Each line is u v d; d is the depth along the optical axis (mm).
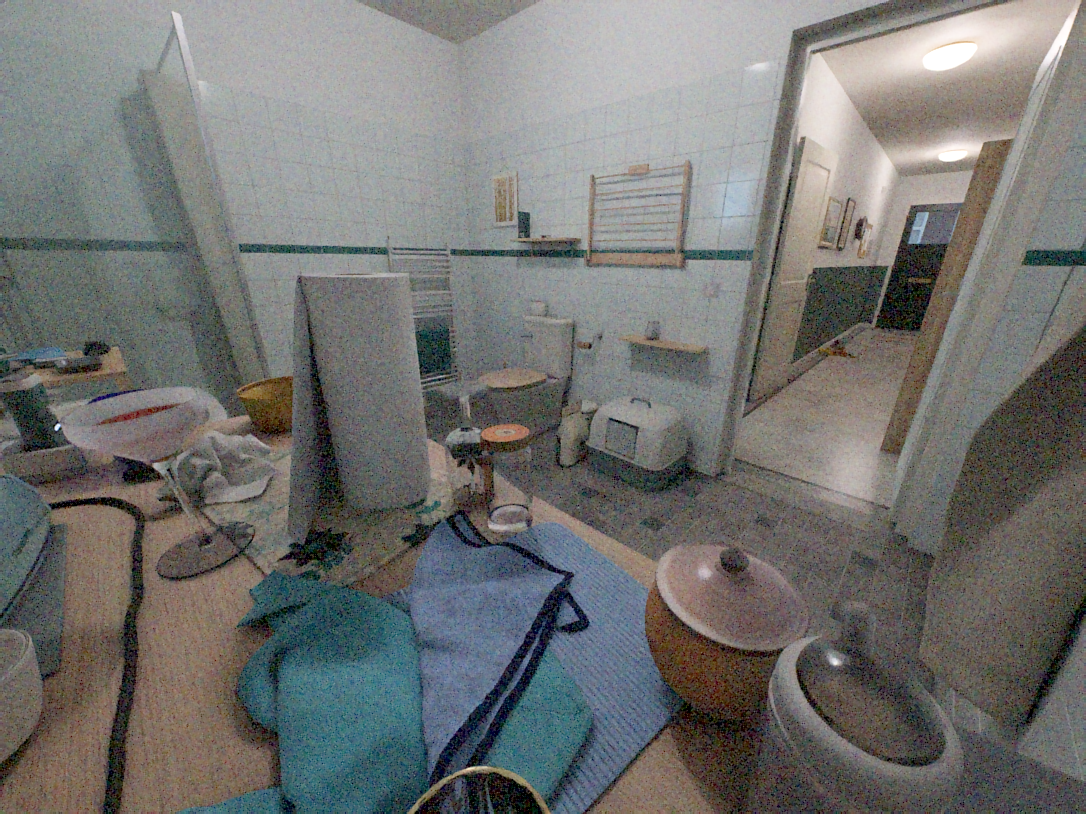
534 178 2740
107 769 257
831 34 1647
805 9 1614
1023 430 681
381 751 240
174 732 277
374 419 471
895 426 2694
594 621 363
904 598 1564
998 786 253
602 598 388
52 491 550
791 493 2254
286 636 317
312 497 489
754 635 250
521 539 467
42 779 251
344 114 2509
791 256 3385
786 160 1854
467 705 269
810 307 4707
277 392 820
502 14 2519
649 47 2041
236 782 251
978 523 745
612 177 2356
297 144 2376
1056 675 646
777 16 1678
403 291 452
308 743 241
